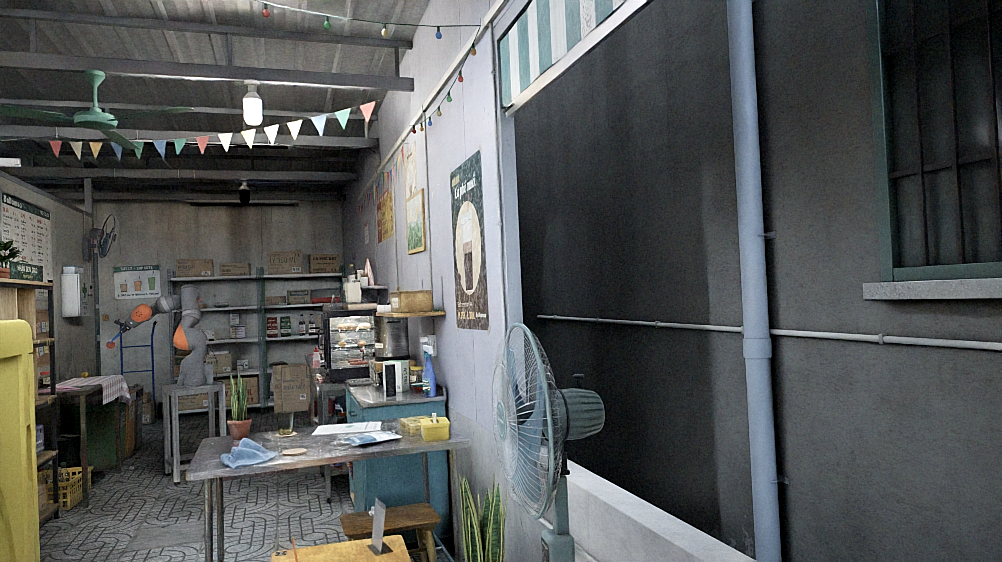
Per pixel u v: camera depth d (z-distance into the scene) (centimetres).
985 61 163.1
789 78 230.6
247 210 844.2
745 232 240.9
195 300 530.0
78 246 598.4
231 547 358.7
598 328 376.3
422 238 390.7
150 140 497.3
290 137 530.7
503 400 144.8
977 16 165.4
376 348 413.8
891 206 190.7
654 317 319.3
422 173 392.1
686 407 296.4
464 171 303.6
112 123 351.3
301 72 385.0
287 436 286.6
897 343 193.6
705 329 278.7
